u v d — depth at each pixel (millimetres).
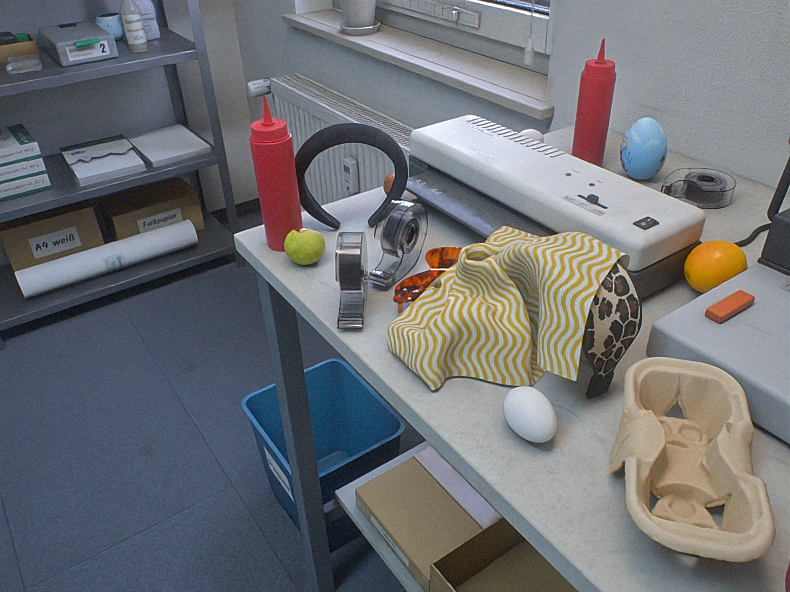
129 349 2185
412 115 1787
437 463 1327
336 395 1700
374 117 1802
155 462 1784
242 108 2718
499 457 602
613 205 801
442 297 752
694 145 1130
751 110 1028
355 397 1631
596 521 543
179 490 1705
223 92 2642
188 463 1778
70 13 2216
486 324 666
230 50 2581
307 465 1210
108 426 1898
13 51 2054
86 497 1693
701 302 704
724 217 960
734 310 678
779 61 969
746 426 556
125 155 2286
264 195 865
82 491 1709
